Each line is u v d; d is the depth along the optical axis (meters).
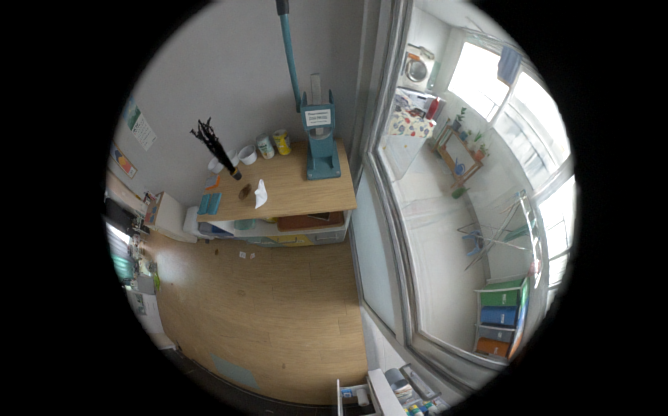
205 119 0.363
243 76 0.286
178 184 0.630
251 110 0.435
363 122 0.545
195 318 0.571
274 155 0.597
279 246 1.119
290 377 0.480
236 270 1.039
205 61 0.137
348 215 0.624
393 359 0.640
